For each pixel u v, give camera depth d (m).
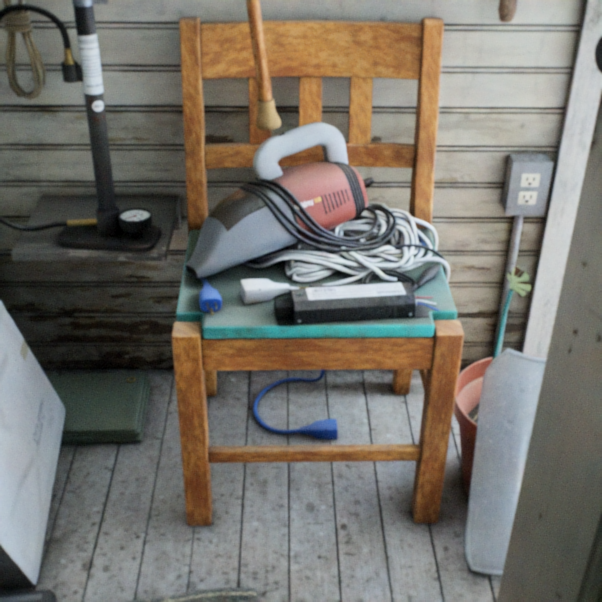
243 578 1.544
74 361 2.048
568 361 0.733
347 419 1.918
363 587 1.531
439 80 1.609
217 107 1.720
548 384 0.766
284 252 1.538
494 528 1.507
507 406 1.455
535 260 1.915
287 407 1.963
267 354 1.442
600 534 0.748
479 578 1.549
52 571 1.554
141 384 1.954
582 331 0.708
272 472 1.773
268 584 1.534
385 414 1.933
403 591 1.524
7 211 1.836
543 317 1.972
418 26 1.585
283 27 1.596
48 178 1.797
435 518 1.650
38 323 1.990
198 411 1.496
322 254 1.526
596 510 0.743
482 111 1.729
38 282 1.933
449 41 1.653
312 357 1.447
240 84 1.694
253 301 1.458
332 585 1.534
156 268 1.915
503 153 1.778
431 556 1.591
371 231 1.592
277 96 1.708
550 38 1.653
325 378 2.055
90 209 1.762
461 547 1.609
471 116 1.734
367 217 1.636
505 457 1.465
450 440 1.861
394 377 1.981
